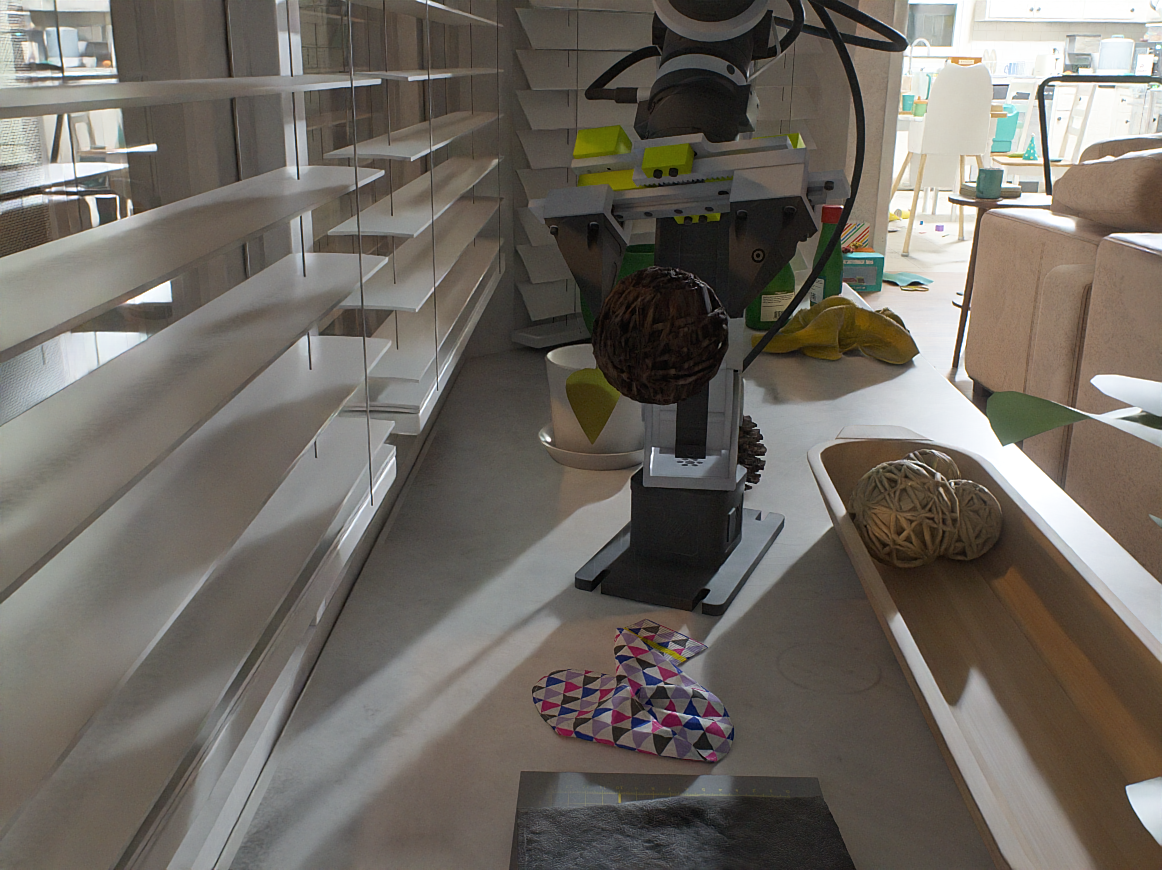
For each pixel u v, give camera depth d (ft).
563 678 2.644
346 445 2.320
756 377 5.225
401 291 2.934
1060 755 2.304
